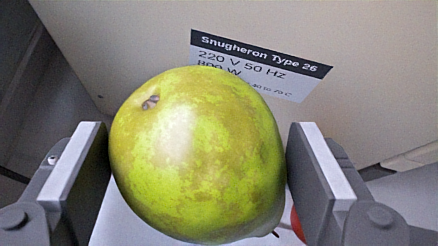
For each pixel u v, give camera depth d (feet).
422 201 1.337
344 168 0.307
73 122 1.314
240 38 0.615
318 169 0.282
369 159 1.033
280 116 0.896
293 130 0.350
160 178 0.285
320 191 0.272
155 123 0.291
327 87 0.700
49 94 1.341
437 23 0.469
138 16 0.629
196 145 0.276
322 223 0.269
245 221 0.301
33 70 1.272
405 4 0.452
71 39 0.780
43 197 0.249
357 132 0.871
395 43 0.527
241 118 0.297
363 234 0.221
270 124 0.321
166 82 0.324
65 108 1.329
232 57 0.680
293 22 0.540
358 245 0.214
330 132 0.913
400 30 0.499
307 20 0.528
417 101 0.666
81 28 0.722
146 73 0.852
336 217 0.255
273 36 0.586
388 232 0.223
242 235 0.322
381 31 0.510
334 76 0.655
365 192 0.279
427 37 0.499
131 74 0.880
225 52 0.670
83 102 1.343
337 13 0.498
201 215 0.288
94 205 0.317
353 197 0.255
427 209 1.329
